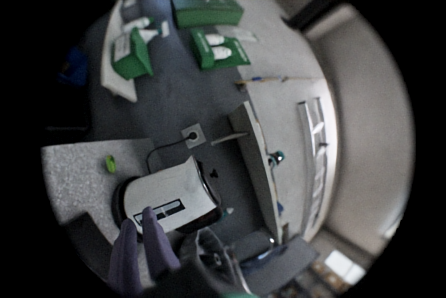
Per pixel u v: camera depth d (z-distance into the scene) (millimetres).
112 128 303
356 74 471
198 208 148
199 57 351
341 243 893
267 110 550
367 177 655
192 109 430
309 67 687
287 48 574
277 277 492
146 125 370
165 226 125
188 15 246
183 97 410
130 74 231
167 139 410
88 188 58
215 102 457
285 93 586
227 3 241
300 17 417
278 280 448
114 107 294
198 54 343
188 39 359
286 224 784
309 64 688
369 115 516
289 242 908
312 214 954
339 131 1071
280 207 510
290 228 863
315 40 692
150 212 72
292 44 594
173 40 333
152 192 133
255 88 513
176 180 153
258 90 520
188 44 366
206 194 153
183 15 235
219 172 501
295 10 511
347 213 1004
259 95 525
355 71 462
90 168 74
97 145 102
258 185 479
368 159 640
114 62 142
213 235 311
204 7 222
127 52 149
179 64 376
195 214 149
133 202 113
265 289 385
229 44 422
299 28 609
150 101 362
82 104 159
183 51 367
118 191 113
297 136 658
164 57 342
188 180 155
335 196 1369
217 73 441
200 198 149
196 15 263
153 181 149
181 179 155
